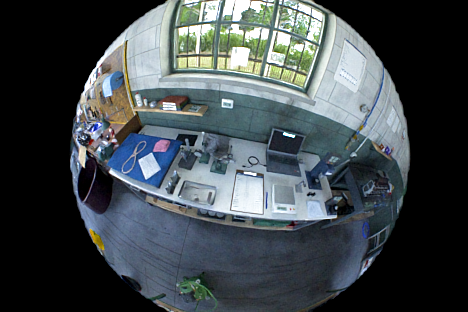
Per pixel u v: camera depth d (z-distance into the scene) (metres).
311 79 0.808
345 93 0.681
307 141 1.124
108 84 0.527
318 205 0.789
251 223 1.277
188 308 0.469
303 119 0.957
